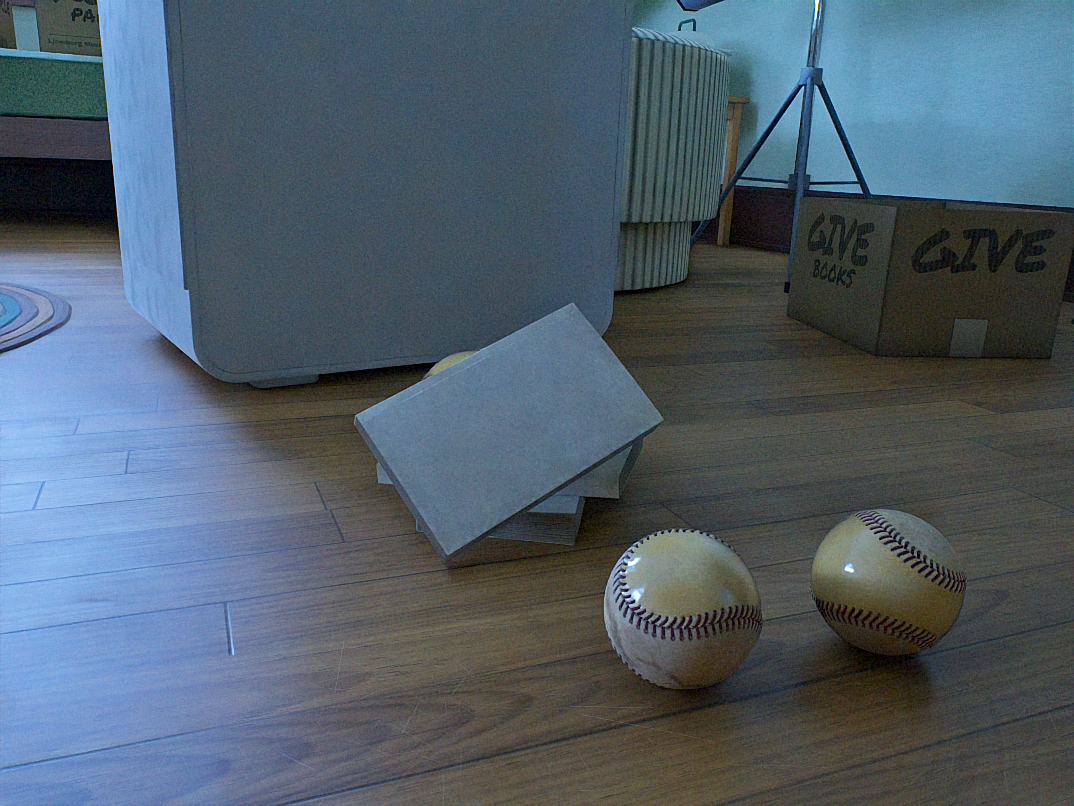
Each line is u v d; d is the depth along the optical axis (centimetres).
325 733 36.7
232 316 84.3
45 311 123.2
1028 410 92.9
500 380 56.3
